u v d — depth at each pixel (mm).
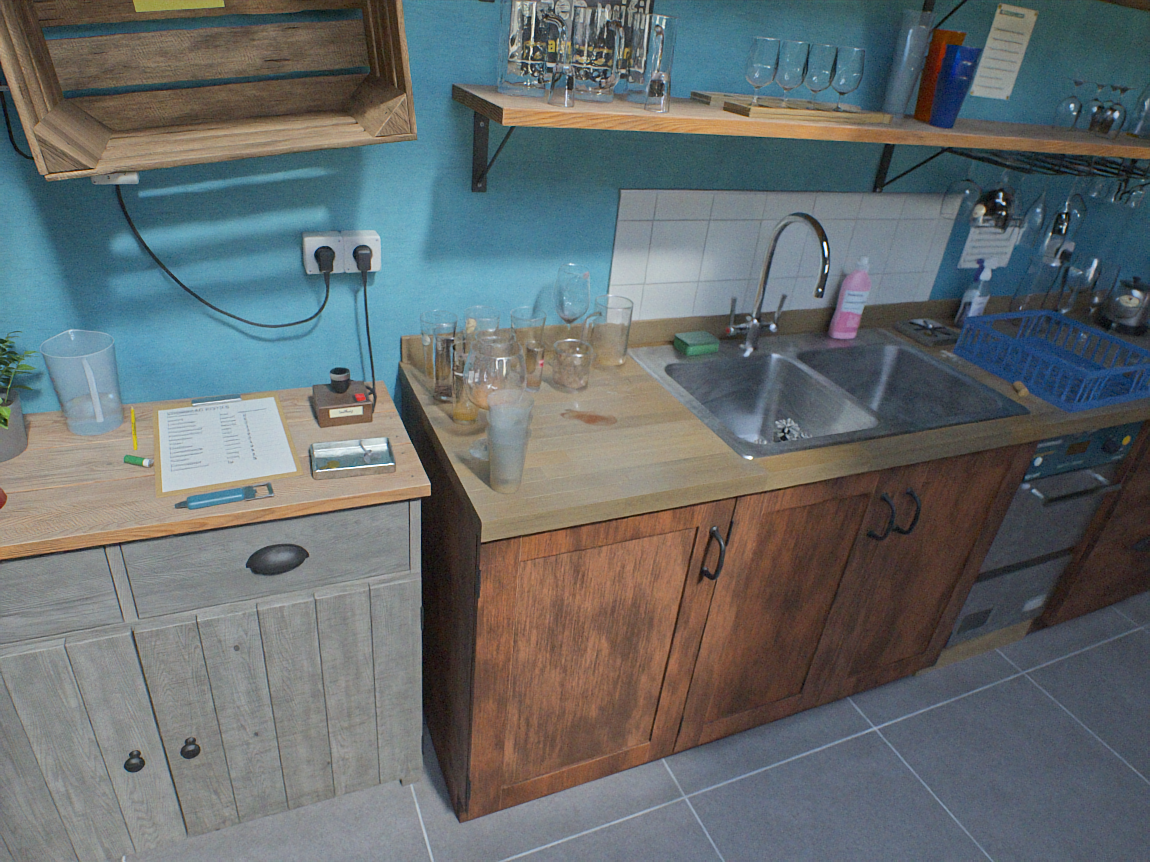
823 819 1781
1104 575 2289
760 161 1755
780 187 1813
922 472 1620
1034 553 2086
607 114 1244
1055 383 1775
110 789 1373
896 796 1853
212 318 1443
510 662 1394
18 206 1229
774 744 1957
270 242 1418
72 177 979
